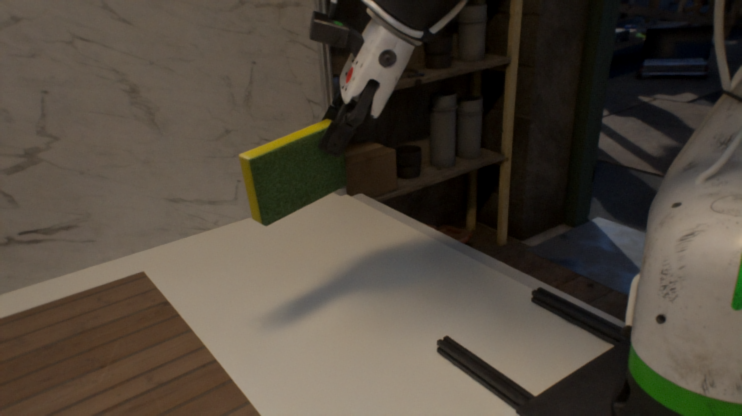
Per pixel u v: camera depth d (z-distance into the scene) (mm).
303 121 1244
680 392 567
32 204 1000
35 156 980
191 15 1048
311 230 1169
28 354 863
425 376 766
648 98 4796
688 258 522
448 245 1088
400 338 839
